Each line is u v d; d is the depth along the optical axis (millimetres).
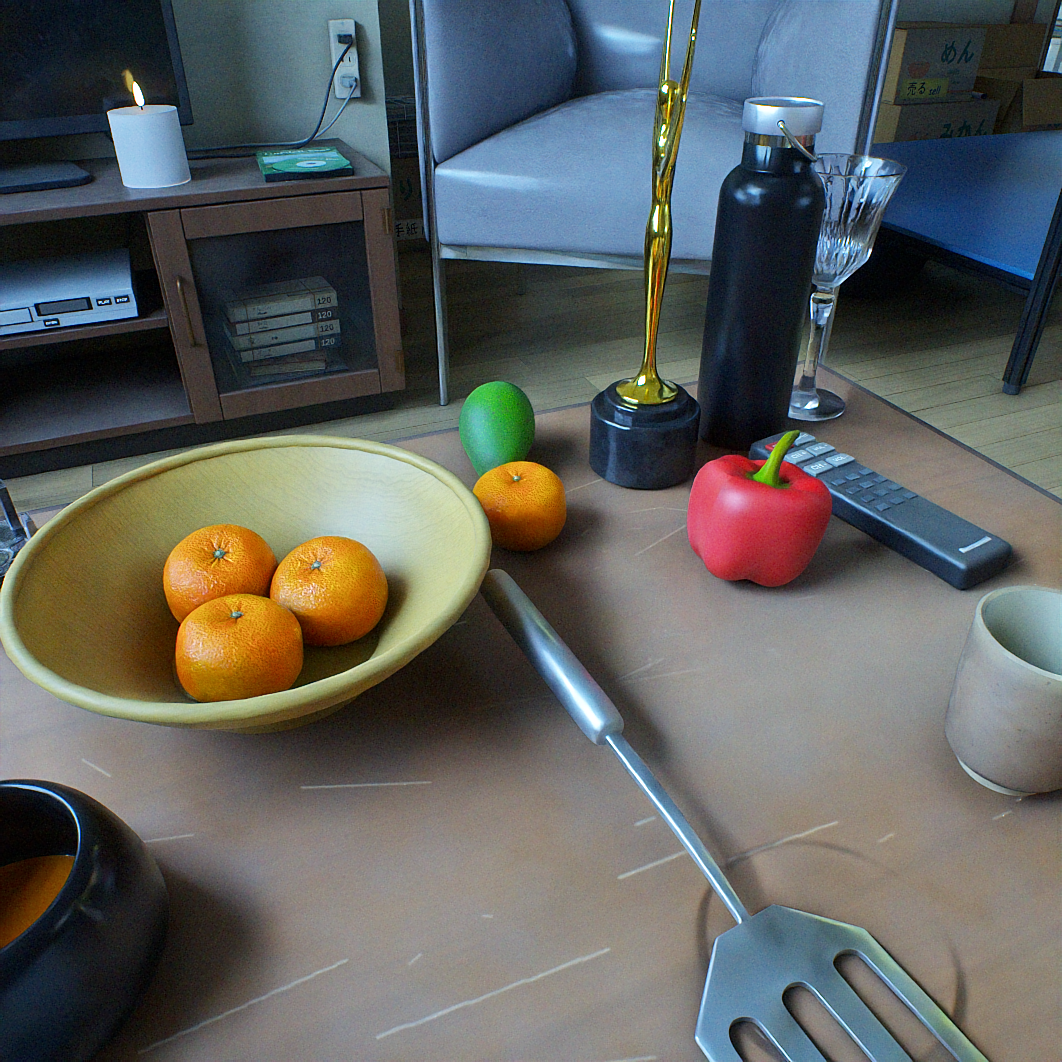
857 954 335
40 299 1282
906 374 1738
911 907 354
